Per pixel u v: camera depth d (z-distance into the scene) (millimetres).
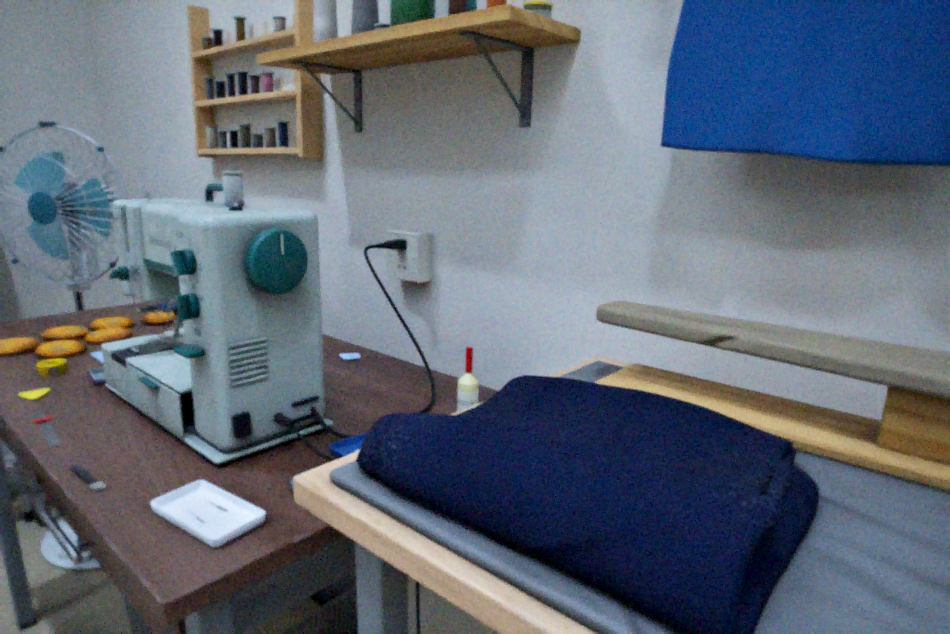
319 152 1257
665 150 788
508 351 1019
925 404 514
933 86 539
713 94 654
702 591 319
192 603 521
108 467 721
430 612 1279
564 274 922
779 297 725
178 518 602
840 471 522
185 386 776
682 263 798
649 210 816
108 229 1587
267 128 1319
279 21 1237
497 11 732
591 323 905
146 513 629
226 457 734
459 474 429
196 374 744
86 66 2011
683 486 364
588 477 386
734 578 317
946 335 620
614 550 351
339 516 477
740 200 736
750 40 621
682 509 348
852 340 584
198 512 630
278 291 716
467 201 1025
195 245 688
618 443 455
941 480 489
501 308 1014
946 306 616
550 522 379
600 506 368
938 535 427
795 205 697
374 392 994
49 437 790
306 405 808
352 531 468
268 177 1414
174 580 529
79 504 640
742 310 756
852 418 609
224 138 1468
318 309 797
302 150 1226
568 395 583
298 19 1167
